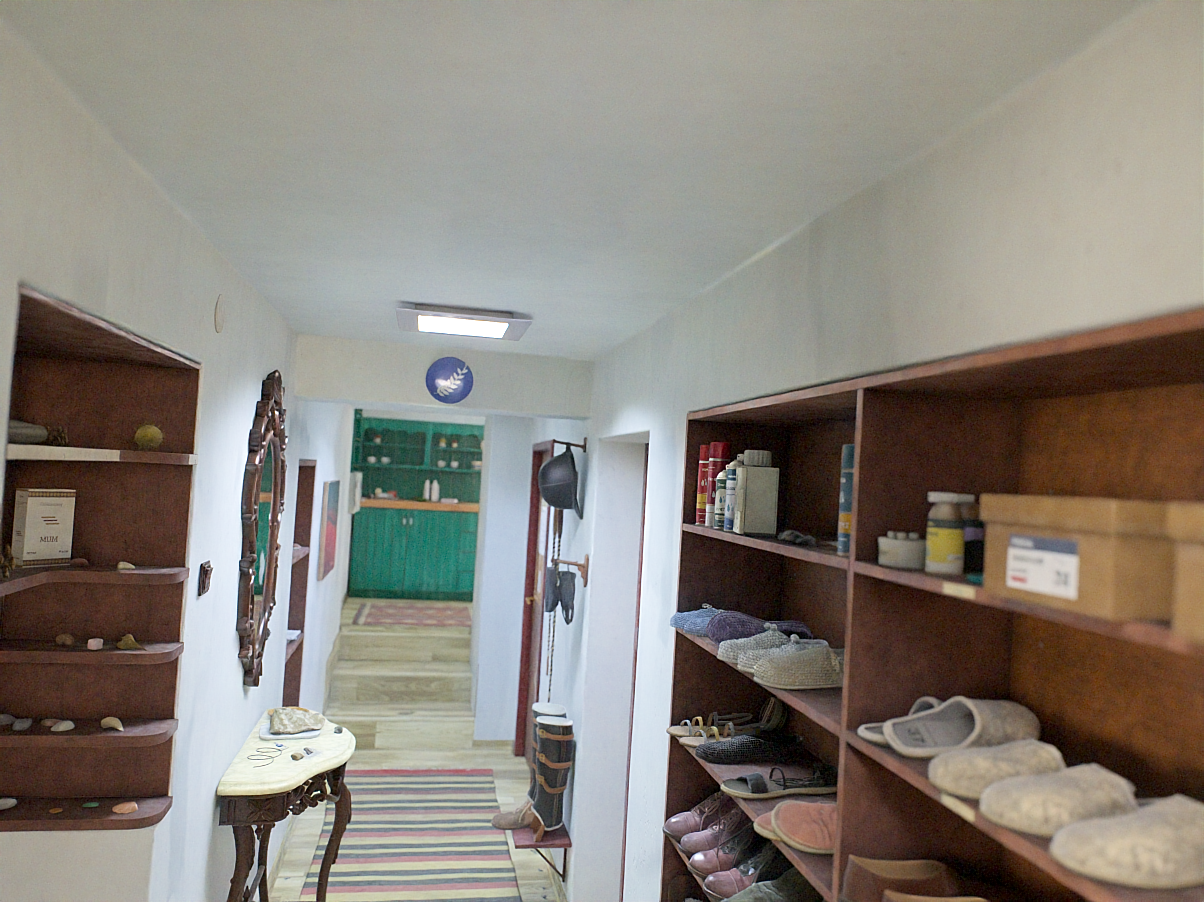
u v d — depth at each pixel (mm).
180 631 2193
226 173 1670
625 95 1226
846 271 1592
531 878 4140
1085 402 1407
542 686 4947
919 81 1133
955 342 1247
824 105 1220
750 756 2176
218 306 2312
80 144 1389
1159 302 900
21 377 2132
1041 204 1087
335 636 6432
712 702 2483
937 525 1326
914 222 1375
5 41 1138
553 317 2988
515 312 2938
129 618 2167
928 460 1517
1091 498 1381
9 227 1179
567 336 3395
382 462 8935
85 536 2152
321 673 5603
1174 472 1231
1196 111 870
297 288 2747
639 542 3822
